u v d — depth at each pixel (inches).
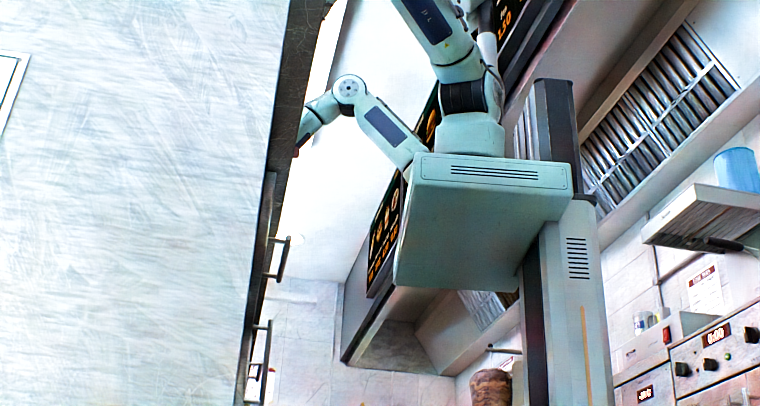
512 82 107.32
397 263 67.04
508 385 166.24
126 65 26.27
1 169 23.22
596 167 138.71
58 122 24.52
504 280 69.15
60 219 22.92
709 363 70.36
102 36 26.63
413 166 55.26
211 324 22.51
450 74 56.79
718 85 108.36
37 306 21.45
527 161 55.61
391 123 76.26
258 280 47.84
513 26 99.55
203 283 23.08
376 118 76.49
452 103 58.45
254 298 50.82
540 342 57.58
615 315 144.72
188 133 25.53
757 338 64.31
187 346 22.01
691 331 80.98
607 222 142.06
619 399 87.58
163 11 27.83
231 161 25.41
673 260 126.99
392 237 165.56
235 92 26.82
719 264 113.70
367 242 214.70
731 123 111.10
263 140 26.12
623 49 123.67
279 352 235.46
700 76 109.71
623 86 124.67
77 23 26.64
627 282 141.94
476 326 206.59
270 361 233.34
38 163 23.64
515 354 176.39
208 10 28.37
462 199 55.53
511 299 185.24
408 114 163.07
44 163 23.69
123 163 24.39
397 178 169.70
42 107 24.65
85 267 22.39
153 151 24.87
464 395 232.72
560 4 92.64
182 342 22.03
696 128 114.18
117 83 25.82
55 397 20.36
